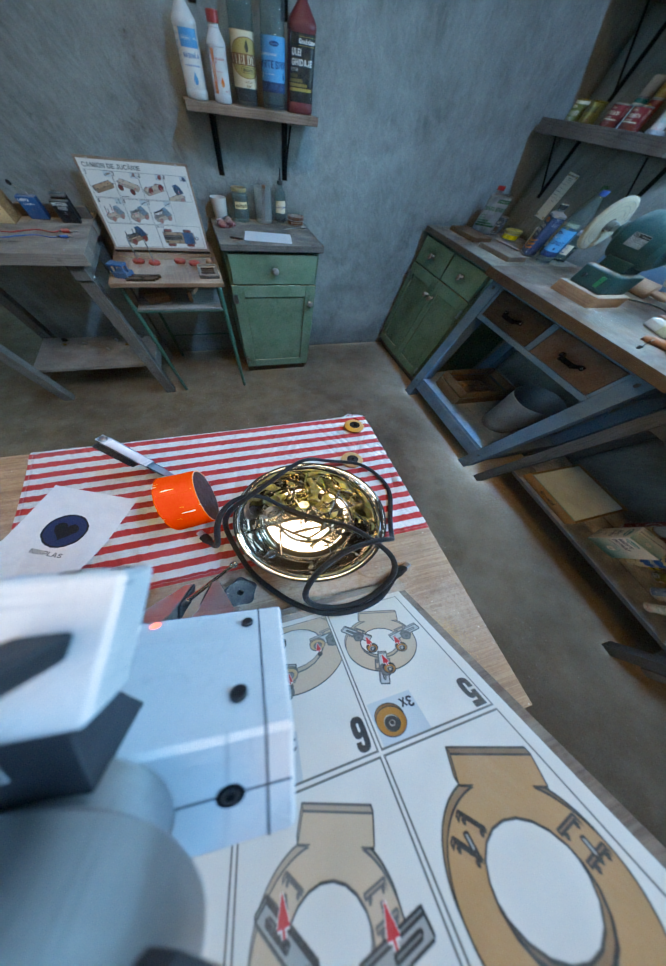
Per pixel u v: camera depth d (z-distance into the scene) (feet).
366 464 1.398
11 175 3.029
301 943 0.327
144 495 1.183
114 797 0.172
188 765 0.204
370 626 0.844
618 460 4.055
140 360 4.687
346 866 0.381
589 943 0.305
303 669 0.718
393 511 1.257
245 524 0.986
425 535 1.206
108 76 2.552
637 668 3.354
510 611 3.592
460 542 4.089
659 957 0.292
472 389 5.296
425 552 1.161
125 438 4.584
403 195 3.993
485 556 4.000
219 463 1.315
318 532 1.134
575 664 3.313
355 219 4.176
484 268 3.688
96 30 2.326
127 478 1.221
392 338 6.316
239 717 0.230
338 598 0.965
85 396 5.038
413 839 0.398
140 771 0.192
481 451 4.437
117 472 1.233
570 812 0.404
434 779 0.462
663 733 3.012
